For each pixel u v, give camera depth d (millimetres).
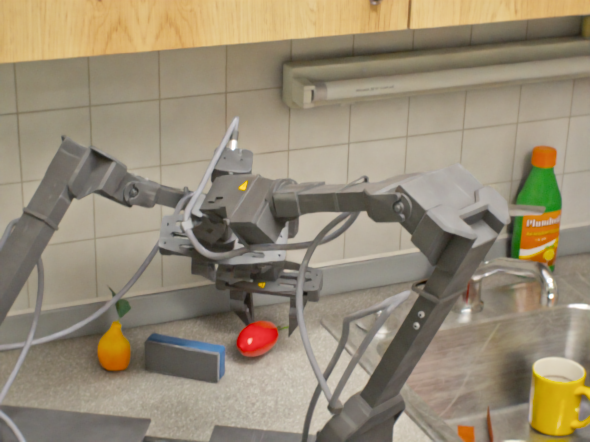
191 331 1930
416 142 2021
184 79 1826
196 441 1598
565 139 2135
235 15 1482
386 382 1297
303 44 1880
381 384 1303
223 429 1613
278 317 1979
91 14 1414
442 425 1700
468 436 1977
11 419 1623
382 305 1216
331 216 2010
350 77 1885
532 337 2032
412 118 2002
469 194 1206
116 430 1605
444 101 2013
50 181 1469
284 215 1333
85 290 1888
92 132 1801
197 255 1514
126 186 1487
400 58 1909
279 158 1935
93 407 1724
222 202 1394
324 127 1946
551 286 1784
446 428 1694
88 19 1415
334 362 1314
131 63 1786
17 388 1764
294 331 1938
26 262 1443
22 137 1764
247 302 1885
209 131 1872
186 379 1798
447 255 1189
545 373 2024
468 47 1975
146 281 1923
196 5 1458
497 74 1942
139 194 1499
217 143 1884
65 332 1585
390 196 1183
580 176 2177
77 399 1742
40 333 1877
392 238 2072
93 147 1458
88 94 1778
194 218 1468
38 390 1761
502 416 2036
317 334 1931
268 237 1347
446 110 2021
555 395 1957
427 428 1690
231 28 1486
